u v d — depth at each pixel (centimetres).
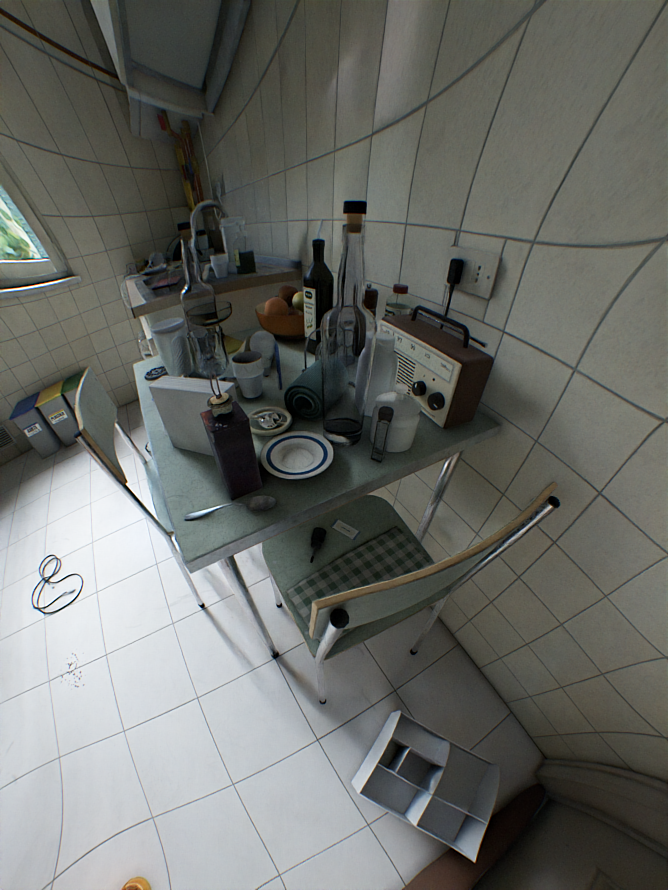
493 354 50.0
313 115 53.9
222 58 70.4
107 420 70.8
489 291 43.1
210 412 36.5
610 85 26.3
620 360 31.5
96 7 71.7
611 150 26.6
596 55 26.7
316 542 72.1
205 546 39.1
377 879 60.0
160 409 45.4
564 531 51.7
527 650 71.7
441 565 29.5
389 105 41.2
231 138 84.5
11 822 66.2
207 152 104.1
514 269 37.8
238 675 97.4
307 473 44.7
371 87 42.7
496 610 78.3
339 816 71.3
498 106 31.7
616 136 26.3
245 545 41.2
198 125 95.9
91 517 141.6
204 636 105.6
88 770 74.7
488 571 76.0
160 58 75.5
